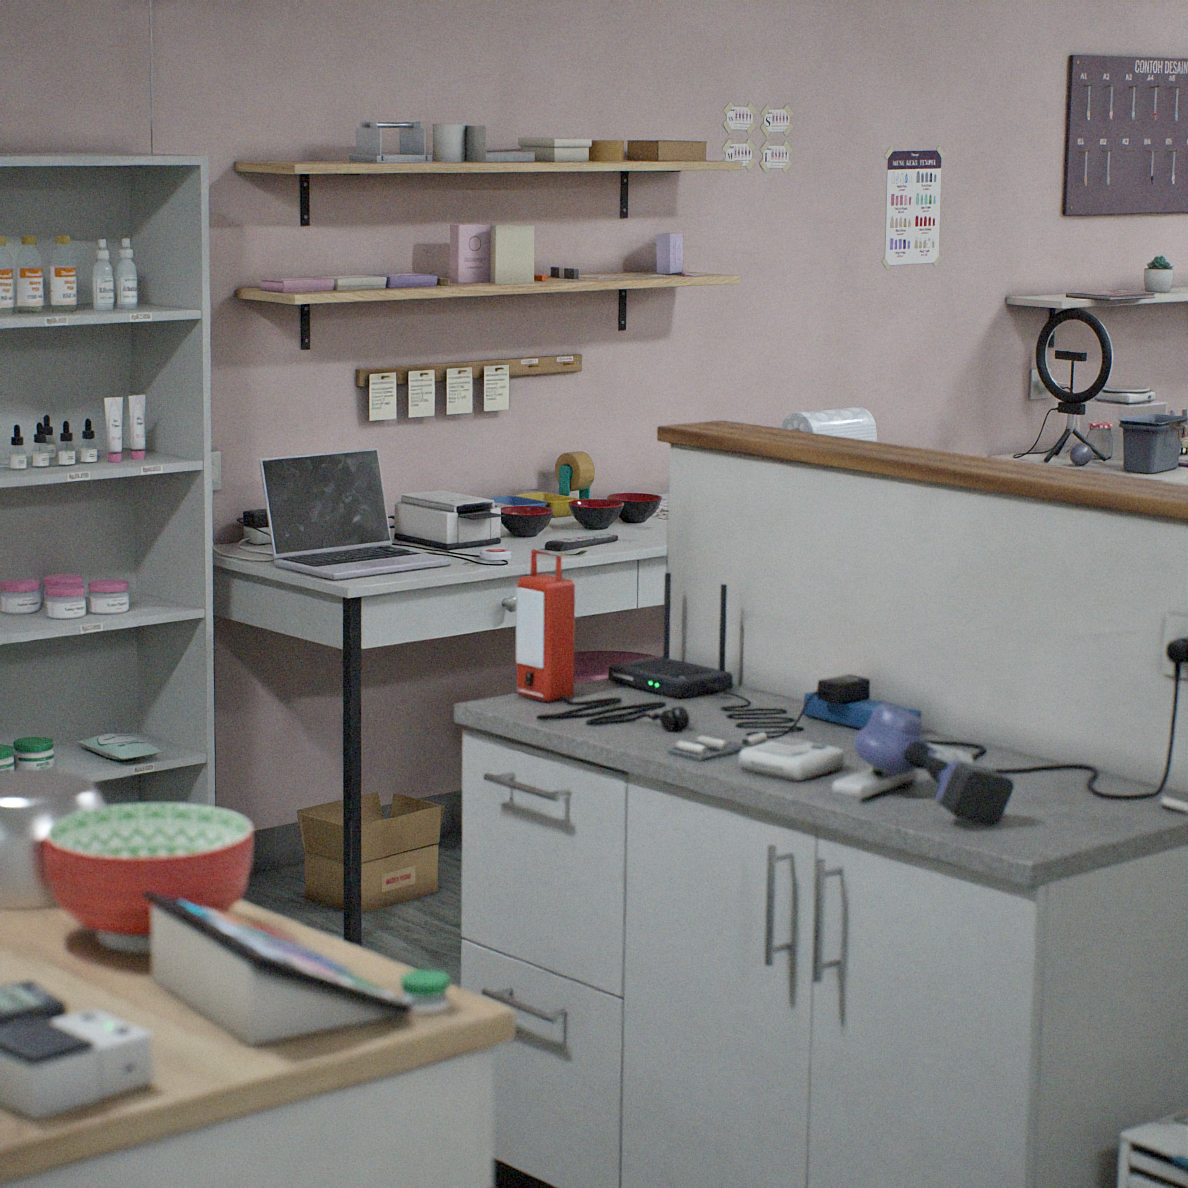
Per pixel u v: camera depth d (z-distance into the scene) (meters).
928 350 7.379
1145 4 7.776
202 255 5.488
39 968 2.609
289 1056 2.380
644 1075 4.005
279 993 2.406
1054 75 7.559
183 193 5.513
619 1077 4.049
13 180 5.484
